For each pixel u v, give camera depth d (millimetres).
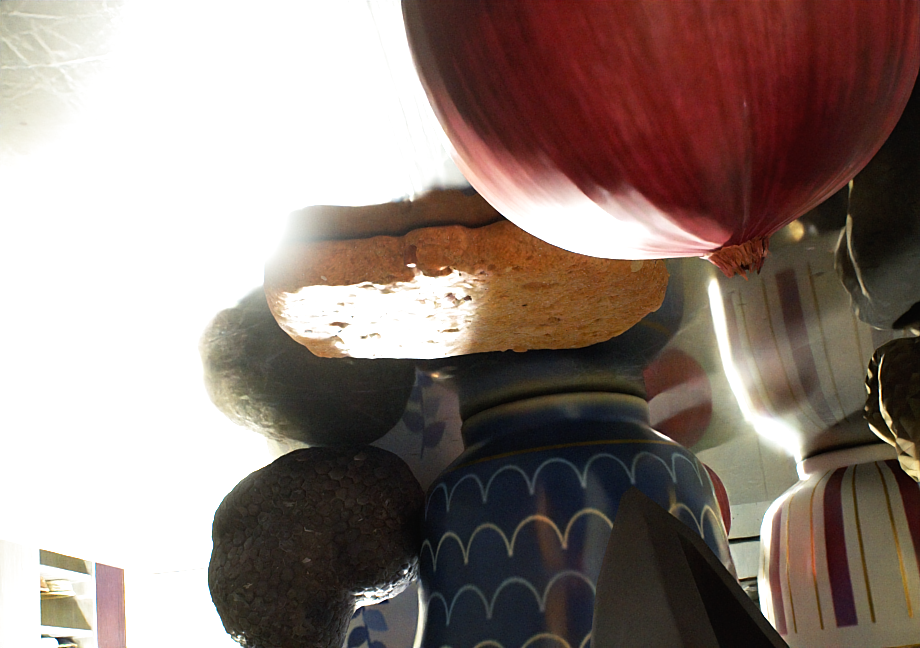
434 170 142
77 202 140
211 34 108
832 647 343
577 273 167
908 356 226
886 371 228
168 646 5637
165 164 133
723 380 264
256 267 167
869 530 344
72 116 120
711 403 287
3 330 181
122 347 196
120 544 409
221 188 141
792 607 356
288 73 117
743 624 107
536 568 235
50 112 119
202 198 143
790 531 363
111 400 227
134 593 5718
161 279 168
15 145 125
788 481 432
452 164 141
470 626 238
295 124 127
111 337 190
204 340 197
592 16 66
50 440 253
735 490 439
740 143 70
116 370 208
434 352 196
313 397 241
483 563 241
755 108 69
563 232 77
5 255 153
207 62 113
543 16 67
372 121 129
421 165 141
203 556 461
